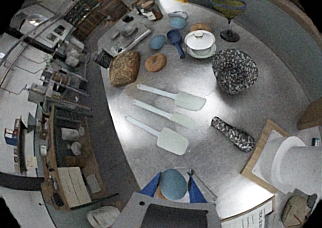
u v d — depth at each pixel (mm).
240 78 256
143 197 106
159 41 375
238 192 212
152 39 374
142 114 388
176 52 384
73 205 711
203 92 316
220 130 258
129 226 59
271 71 224
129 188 1344
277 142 154
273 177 124
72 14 3271
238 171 230
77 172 1074
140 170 348
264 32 792
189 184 189
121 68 380
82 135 1745
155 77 398
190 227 51
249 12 739
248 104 253
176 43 363
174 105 346
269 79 227
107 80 525
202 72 328
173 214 64
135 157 366
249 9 688
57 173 787
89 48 3207
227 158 252
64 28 3124
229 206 210
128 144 388
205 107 305
